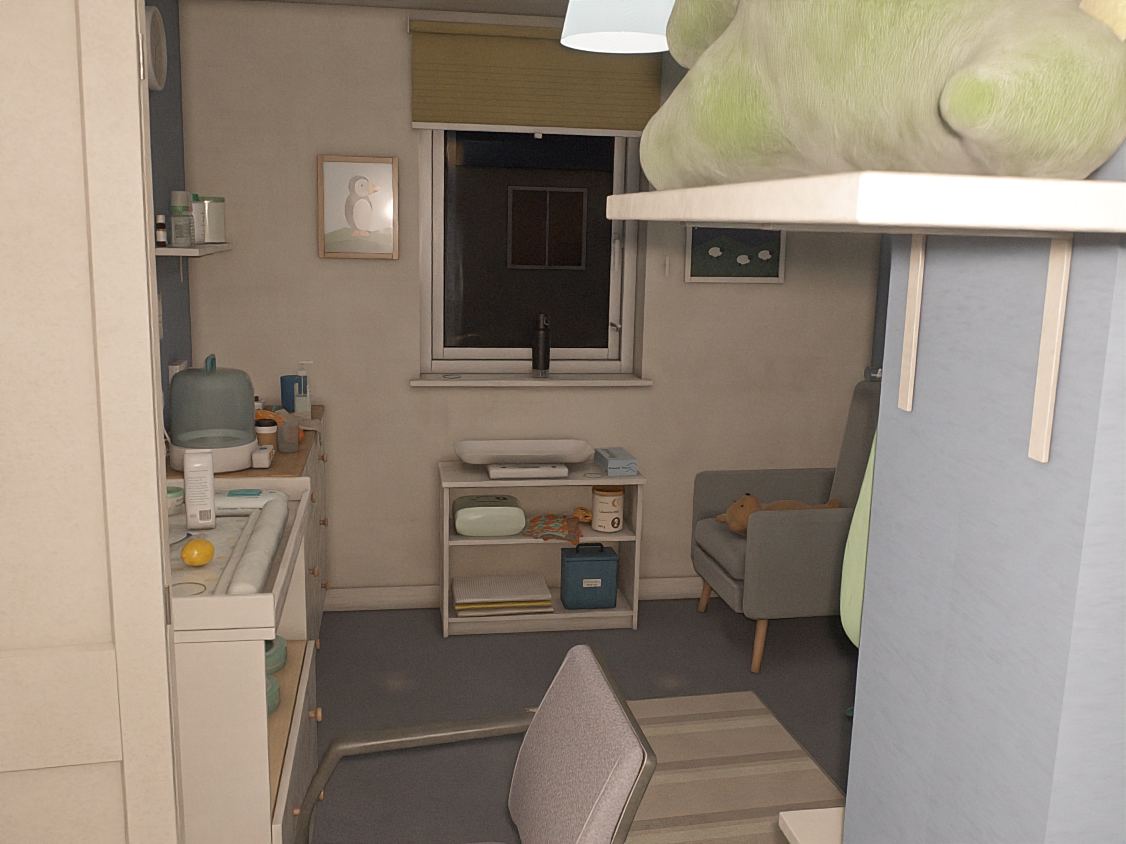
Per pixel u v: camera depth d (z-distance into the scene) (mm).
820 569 3649
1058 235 767
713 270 4190
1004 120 465
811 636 4055
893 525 1056
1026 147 480
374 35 3815
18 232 1380
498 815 2781
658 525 4366
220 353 3939
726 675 3685
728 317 4244
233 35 3735
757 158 717
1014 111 464
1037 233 764
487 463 3936
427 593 4240
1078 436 767
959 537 932
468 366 4267
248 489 2499
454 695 3478
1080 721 792
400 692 3489
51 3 1340
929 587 985
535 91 3930
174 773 1582
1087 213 475
